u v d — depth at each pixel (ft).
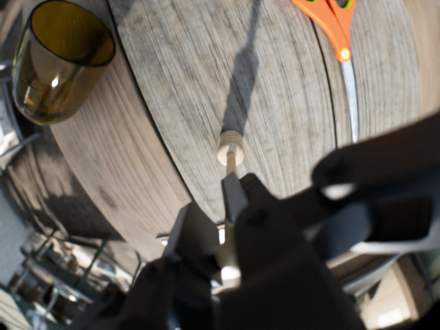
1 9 2.363
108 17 0.406
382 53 0.355
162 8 0.392
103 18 0.406
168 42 0.423
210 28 0.403
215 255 0.167
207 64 0.434
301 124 0.462
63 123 0.540
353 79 0.382
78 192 4.478
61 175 4.353
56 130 0.557
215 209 0.591
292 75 0.422
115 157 0.558
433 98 0.344
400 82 0.370
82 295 2.474
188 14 0.395
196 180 0.553
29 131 3.977
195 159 0.527
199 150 0.516
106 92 0.482
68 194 4.649
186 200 0.588
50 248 5.412
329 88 0.438
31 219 7.060
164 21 0.404
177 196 0.585
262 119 0.468
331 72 0.405
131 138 0.525
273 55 0.411
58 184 4.563
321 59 0.398
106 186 0.615
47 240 4.984
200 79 0.448
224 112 0.472
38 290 6.311
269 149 0.495
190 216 0.208
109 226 4.870
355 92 0.412
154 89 0.467
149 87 0.467
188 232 0.173
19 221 7.849
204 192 0.567
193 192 0.572
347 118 0.440
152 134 0.513
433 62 0.293
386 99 0.400
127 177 0.582
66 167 4.174
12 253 5.137
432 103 0.353
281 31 0.388
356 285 0.663
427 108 0.368
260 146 0.495
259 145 0.494
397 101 0.393
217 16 0.391
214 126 0.487
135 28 0.414
